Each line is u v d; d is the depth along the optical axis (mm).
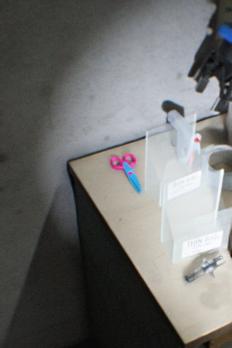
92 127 1348
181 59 1342
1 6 1038
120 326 1523
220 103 1241
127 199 1293
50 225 1510
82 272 1727
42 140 1299
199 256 1192
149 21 1223
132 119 1396
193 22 1285
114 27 1189
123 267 1286
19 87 1174
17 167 1317
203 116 1518
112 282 1430
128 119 1389
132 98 1349
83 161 1372
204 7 1271
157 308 1126
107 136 1393
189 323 1080
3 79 1142
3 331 1731
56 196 1446
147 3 1190
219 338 1451
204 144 1440
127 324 1443
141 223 1246
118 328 1554
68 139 1336
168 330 1145
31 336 1826
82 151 1385
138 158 1390
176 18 1254
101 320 1727
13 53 1114
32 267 1592
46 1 1075
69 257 1644
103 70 1251
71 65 1200
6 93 1168
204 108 1499
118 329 1558
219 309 1106
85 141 1368
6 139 1247
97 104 1308
